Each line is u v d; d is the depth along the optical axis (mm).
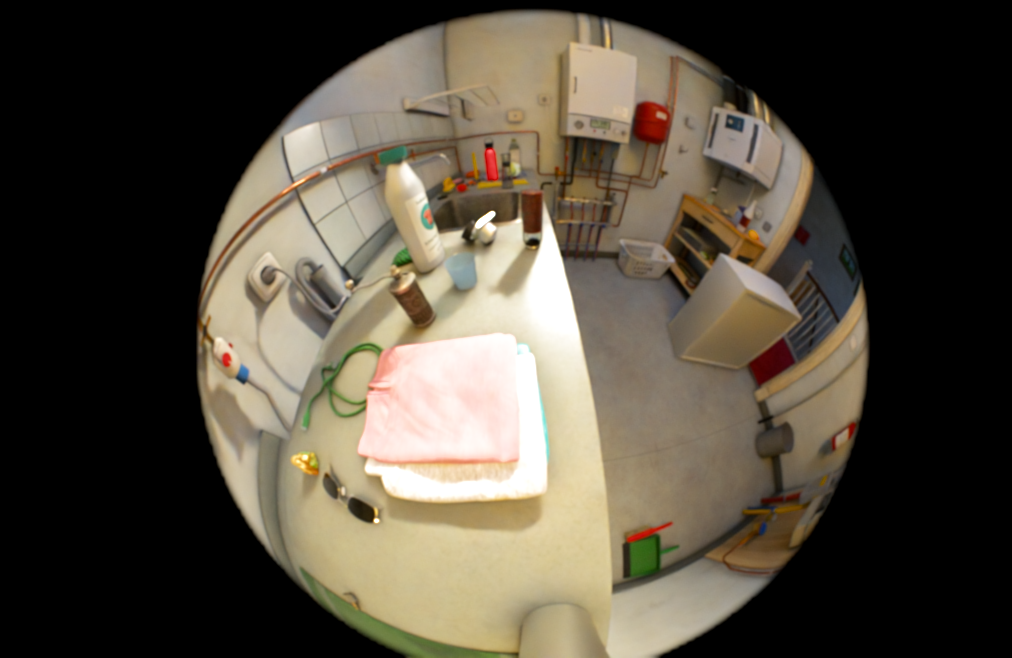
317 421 204
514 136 1002
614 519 744
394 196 243
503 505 171
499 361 216
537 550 141
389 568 105
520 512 166
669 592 304
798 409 573
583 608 91
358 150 289
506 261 412
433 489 158
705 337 1037
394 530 140
